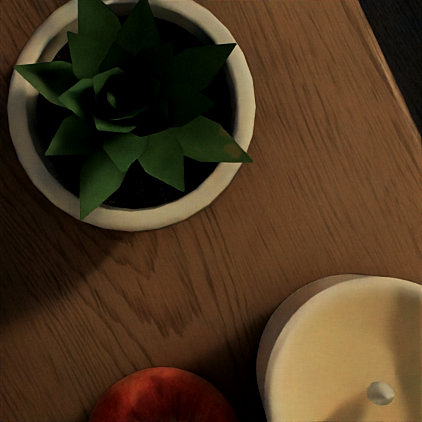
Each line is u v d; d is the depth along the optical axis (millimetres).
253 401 506
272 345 413
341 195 509
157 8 457
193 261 509
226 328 507
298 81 511
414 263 507
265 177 510
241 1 513
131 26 435
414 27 1278
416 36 1277
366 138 510
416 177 509
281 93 511
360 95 511
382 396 390
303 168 510
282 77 511
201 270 508
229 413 463
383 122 510
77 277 509
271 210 509
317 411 412
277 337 408
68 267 509
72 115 436
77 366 507
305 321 410
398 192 509
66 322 508
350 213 509
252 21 513
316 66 511
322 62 511
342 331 415
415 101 1275
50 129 466
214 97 465
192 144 449
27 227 510
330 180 509
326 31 512
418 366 414
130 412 451
